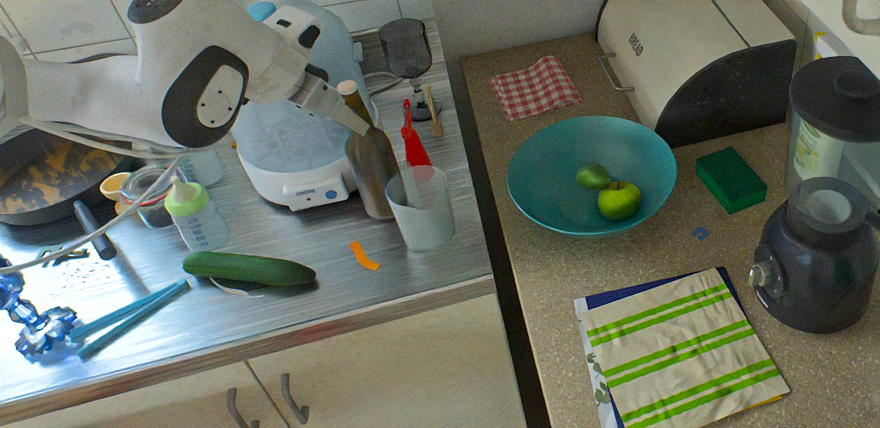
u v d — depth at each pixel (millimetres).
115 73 774
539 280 1072
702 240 1129
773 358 971
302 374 1090
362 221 1163
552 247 1120
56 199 1197
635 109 1355
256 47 838
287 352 1050
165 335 1003
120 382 962
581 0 1545
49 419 980
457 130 1334
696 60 1229
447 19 1469
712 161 1216
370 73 1461
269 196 1170
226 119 793
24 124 1303
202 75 762
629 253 1110
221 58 781
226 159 1277
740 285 1063
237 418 1052
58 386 942
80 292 1060
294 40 885
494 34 1527
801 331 1003
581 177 1146
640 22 1374
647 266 1091
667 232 1142
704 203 1190
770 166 1256
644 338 991
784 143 1302
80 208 1114
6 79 607
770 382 940
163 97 744
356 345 1089
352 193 1211
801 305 960
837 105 800
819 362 966
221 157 1281
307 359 1073
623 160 1234
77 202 1142
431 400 1240
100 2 1228
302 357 1067
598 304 1035
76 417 993
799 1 1329
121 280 1076
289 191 1129
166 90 746
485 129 1336
